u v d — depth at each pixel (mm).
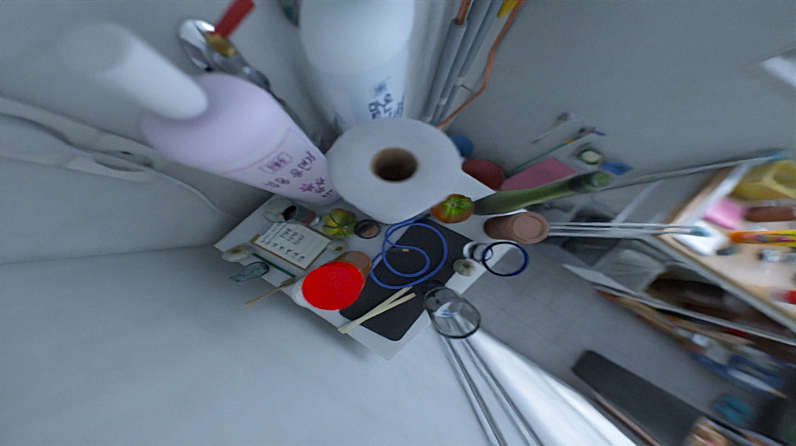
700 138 595
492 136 1083
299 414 223
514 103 836
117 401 157
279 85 247
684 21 434
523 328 1316
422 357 504
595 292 1342
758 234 526
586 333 1319
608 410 1192
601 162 837
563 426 624
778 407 1296
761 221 555
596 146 800
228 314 288
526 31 602
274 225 353
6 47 114
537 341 1310
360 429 247
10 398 132
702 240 563
